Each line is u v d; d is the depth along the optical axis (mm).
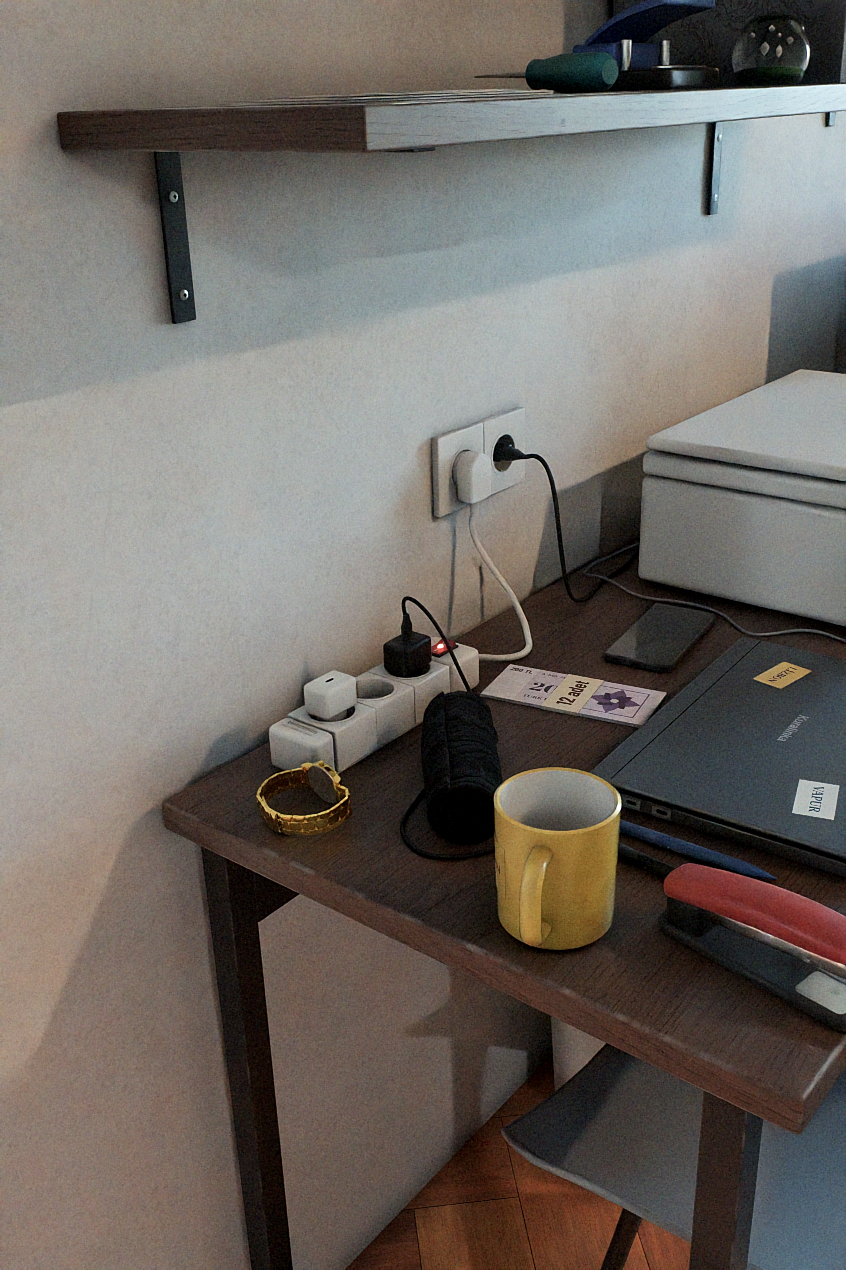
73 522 912
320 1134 1360
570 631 1303
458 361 1231
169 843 1069
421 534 1250
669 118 914
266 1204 1181
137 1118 1118
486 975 831
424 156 1121
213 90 920
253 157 965
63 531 906
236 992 1078
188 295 938
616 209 1396
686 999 778
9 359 839
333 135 683
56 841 969
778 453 1278
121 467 934
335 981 1314
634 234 1439
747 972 789
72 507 908
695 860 915
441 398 1224
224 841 975
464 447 1257
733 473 1297
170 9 875
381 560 1209
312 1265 1409
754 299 1732
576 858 790
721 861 901
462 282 1207
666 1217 954
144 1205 1154
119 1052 1080
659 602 1368
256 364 1018
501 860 819
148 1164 1145
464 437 1254
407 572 1246
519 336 1304
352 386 1117
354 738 1048
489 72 1165
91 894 1011
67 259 856
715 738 1040
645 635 1266
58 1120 1041
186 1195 1200
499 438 1333
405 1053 1462
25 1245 1045
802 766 994
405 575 1245
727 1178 782
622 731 1100
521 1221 1523
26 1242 1045
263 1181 1169
